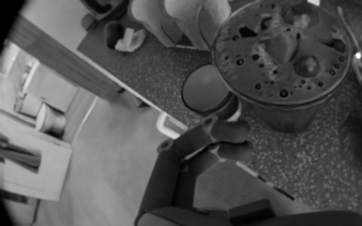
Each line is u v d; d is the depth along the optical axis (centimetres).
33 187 145.0
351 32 17.5
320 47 9.4
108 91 191.1
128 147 150.7
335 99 17.5
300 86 9.3
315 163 16.6
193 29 22.3
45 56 117.8
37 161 135.8
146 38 35.2
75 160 182.3
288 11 10.5
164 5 18.0
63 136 213.7
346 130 16.0
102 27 50.6
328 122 17.2
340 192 14.5
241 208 5.6
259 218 5.6
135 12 22.0
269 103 10.0
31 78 160.7
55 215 176.4
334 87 8.5
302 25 10.1
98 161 162.7
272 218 5.1
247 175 106.1
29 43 98.8
